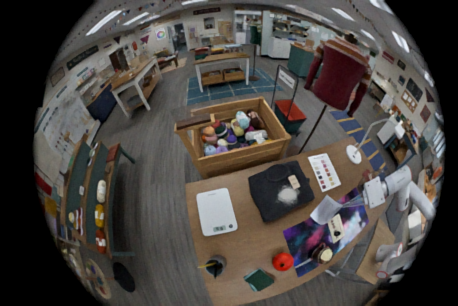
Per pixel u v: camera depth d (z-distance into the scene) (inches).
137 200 49.90
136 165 61.83
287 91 102.19
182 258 36.78
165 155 65.83
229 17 185.02
